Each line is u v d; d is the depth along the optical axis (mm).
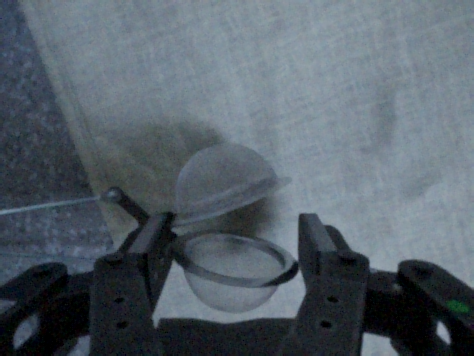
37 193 184
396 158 164
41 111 177
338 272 101
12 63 174
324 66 161
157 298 129
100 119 174
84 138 176
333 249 116
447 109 159
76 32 168
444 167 163
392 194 167
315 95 163
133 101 171
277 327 81
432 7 153
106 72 170
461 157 162
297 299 179
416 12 154
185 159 173
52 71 172
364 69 160
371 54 158
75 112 174
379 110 162
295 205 172
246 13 160
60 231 186
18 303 90
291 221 173
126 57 168
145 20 165
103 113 173
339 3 156
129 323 74
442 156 162
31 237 188
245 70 164
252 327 82
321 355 61
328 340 68
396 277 104
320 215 172
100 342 69
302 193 171
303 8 158
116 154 176
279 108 166
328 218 171
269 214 174
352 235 172
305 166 169
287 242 175
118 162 176
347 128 164
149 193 177
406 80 159
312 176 169
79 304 105
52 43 170
